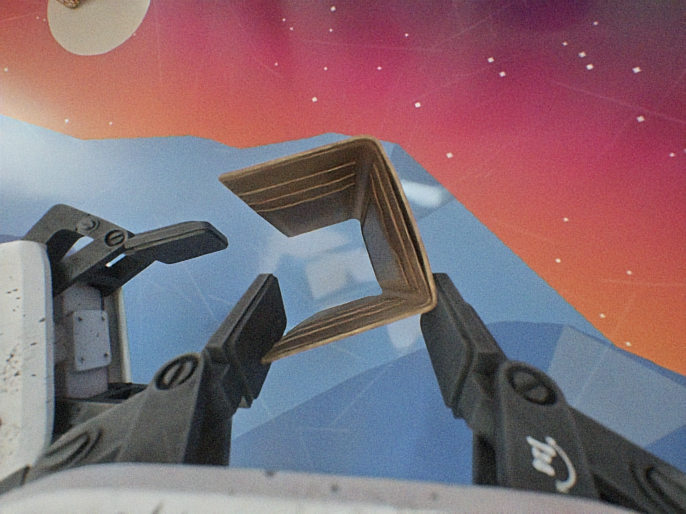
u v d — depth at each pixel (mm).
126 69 332
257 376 77
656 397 218
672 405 216
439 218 258
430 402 243
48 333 92
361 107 281
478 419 57
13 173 344
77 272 109
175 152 310
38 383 85
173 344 288
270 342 88
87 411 94
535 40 260
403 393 248
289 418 261
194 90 314
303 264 274
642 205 233
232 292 283
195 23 323
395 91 277
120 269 131
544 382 51
